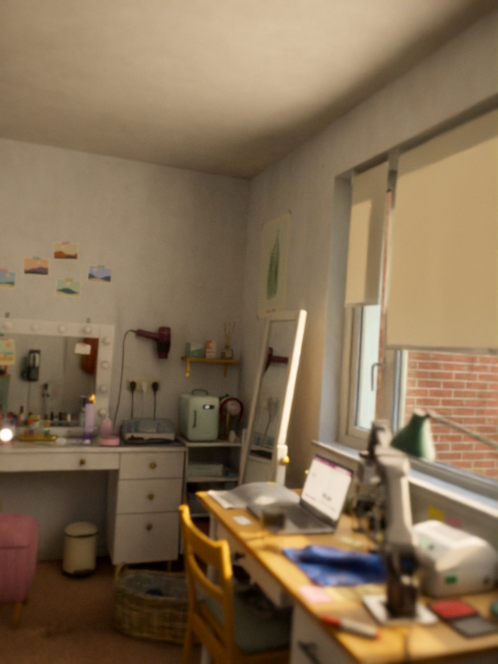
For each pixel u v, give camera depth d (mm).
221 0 1862
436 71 2077
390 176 2497
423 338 2085
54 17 2023
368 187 2518
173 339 3702
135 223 3615
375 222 2441
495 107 1893
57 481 3451
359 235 2555
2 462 2939
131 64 2338
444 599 1477
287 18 1942
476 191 1884
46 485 3429
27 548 2618
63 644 2510
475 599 1488
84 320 3506
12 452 2945
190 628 1972
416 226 2172
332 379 2758
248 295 3778
